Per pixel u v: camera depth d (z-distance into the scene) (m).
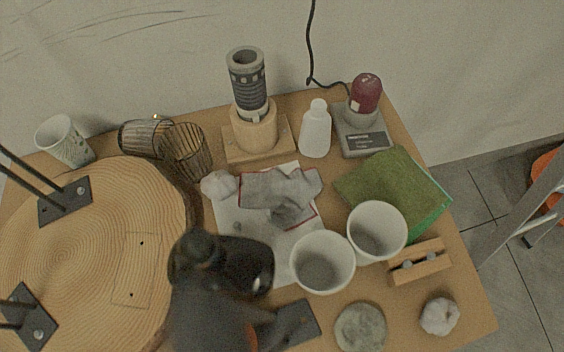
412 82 0.720
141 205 0.456
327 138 0.497
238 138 0.513
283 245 0.467
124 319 0.369
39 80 0.442
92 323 0.364
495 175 1.410
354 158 0.547
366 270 0.446
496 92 0.849
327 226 0.482
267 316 0.236
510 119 1.048
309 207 0.497
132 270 0.404
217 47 0.505
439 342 0.386
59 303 0.375
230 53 0.393
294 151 0.549
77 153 0.492
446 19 0.553
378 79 0.487
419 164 0.540
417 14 0.531
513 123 1.088
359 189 0.495
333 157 0.548
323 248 0.412
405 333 0.396
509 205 1.323
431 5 0.516
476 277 0.432
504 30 0.608
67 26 0.382
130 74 0.500
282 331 0.399
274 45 0.533
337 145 0.561
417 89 0.750
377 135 0.545
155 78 0.525
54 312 0.367
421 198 0.486
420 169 0.525
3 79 0.412
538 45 0.678
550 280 1.126
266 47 0.533
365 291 0.430
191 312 0.060
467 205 1.329
